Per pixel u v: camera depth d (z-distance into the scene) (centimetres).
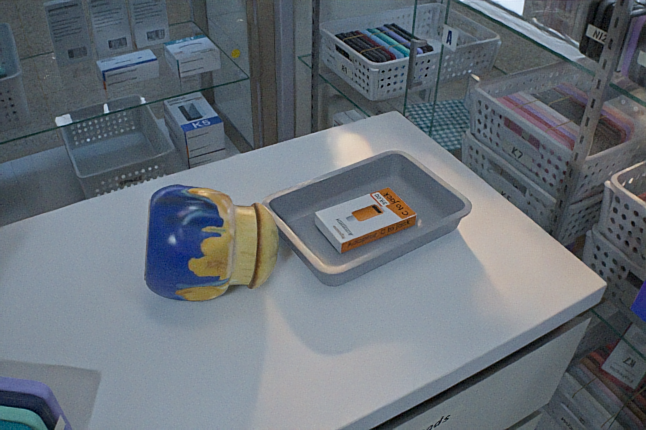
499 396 63.0
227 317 56.5
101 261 61.8
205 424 47.6
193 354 53.0
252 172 74.5
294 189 66.3
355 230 63.5
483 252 64.1
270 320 56.4
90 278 59.8
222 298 58.3
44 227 65.7
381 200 67.5
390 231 65.1
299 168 75.3
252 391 50.2
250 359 52.8
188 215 51.7
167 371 51.5
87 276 60.0
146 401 49.0
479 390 58.6
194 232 51.7
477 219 68.3
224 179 73.2
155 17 151.0
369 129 82.7
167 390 50.0
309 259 57.8
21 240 63.9
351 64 118.6
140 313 56.5
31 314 55.8
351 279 59.8
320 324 56.1
